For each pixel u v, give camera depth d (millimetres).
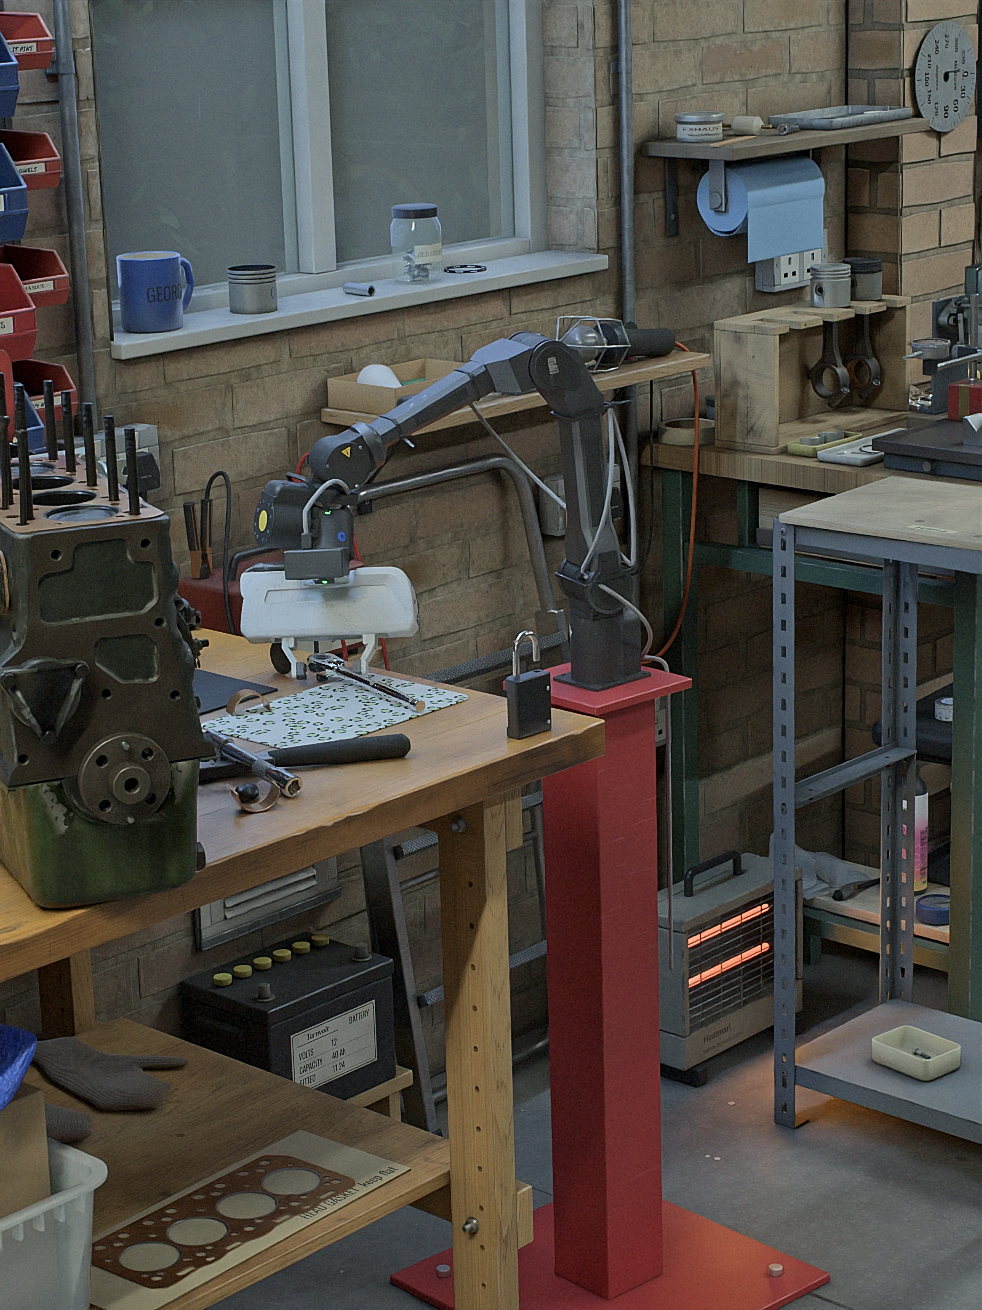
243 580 3222
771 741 4802
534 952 4139
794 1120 4063
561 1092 3558
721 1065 4291
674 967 4166
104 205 3540
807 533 3819
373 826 2790
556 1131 3582
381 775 2871
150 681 2485
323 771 2891
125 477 2694
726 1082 4231
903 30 4568
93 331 3561
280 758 2889
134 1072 3432
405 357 3987
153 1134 3276
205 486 3742
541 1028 4448
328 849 2747
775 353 4221
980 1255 3685
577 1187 3573
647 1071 3544
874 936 4335
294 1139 3245
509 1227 3142
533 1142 4051
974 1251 3696
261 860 2680
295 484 3189
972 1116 3860
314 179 3935
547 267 4150
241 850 2663
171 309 3642
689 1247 3704
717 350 4291
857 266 4421
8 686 2407
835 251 4713
